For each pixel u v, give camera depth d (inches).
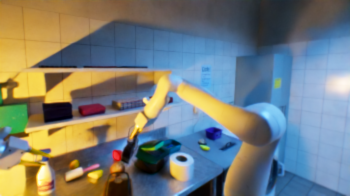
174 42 64.21
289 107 93.06
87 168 41.56
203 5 72.18
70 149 45.45
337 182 78.94
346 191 76.68
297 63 89.09
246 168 16.05
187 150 53.05
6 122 35.16
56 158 42.98
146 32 56.52
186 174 38.28
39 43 39.52
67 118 35.56
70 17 42.87
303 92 87.64
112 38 49.79
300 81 88.44
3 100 36.59
